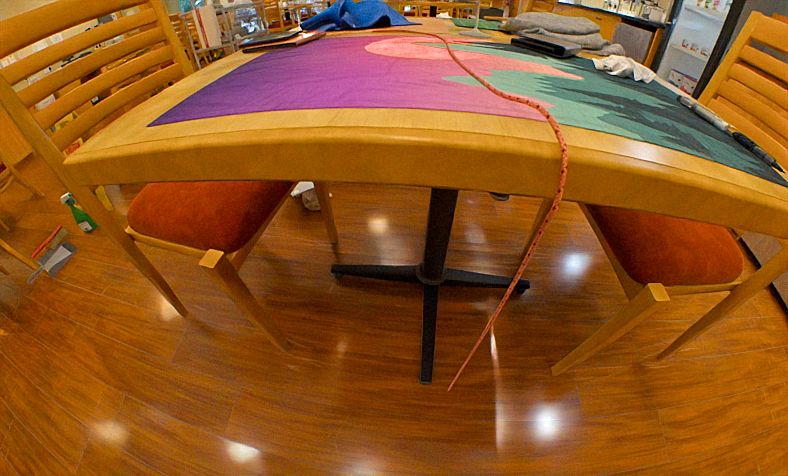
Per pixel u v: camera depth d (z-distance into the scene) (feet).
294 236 3.567
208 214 1.548
